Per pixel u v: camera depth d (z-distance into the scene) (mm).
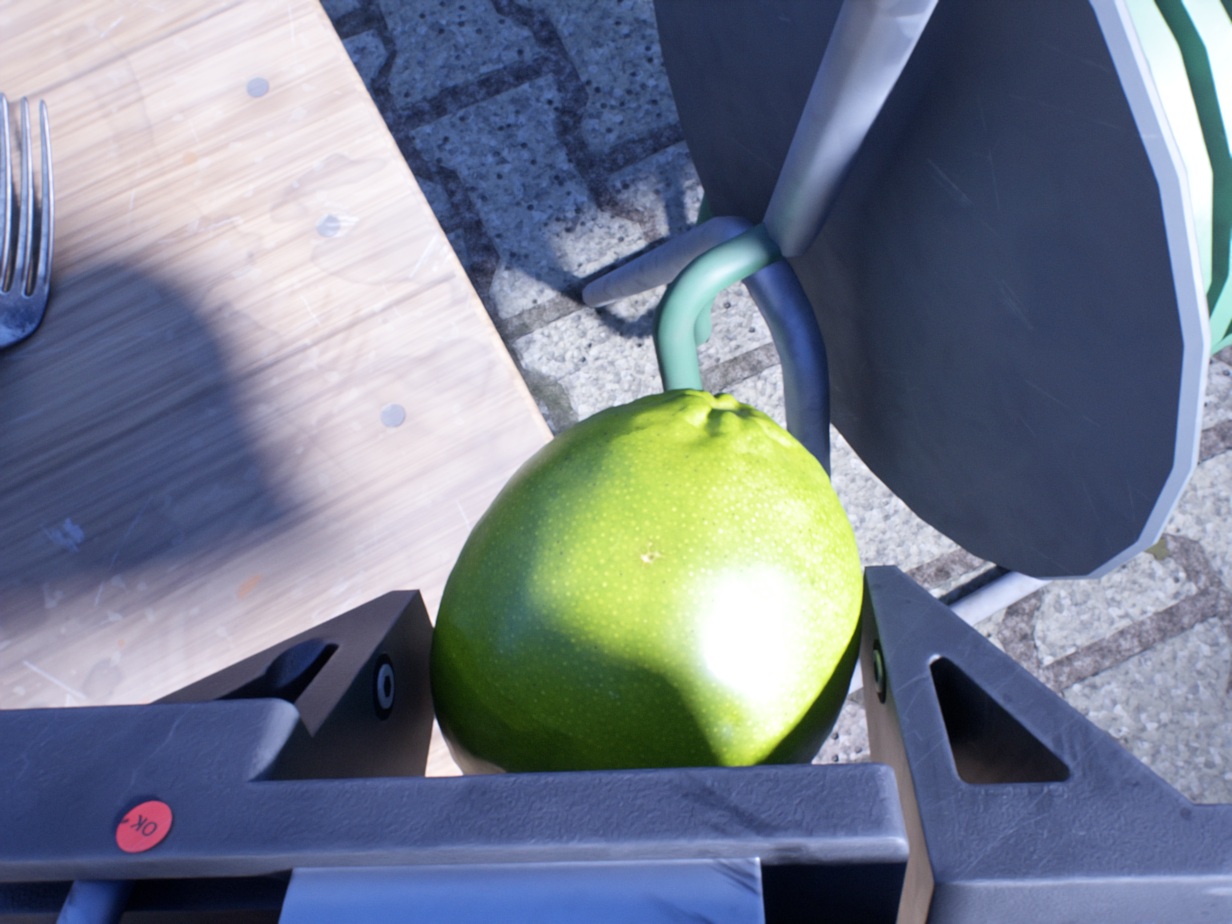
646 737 116
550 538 121
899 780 119
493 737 125
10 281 305
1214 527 828
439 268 303
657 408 130
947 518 457
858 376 473
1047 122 266
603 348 874
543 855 84
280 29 323
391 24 953
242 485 289
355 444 291
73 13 326
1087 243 274
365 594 281
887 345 427
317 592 281
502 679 122
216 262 305
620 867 84
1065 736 113
